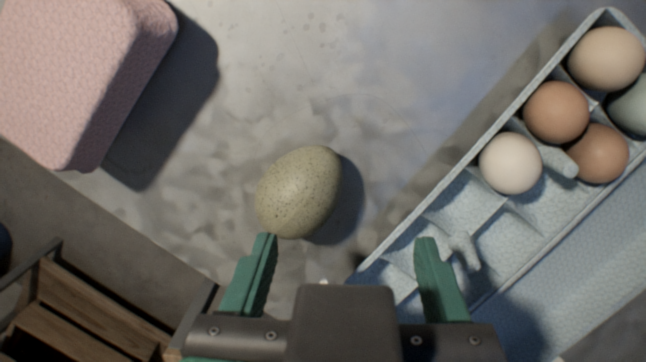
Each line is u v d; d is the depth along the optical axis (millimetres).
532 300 345
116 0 217
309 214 269
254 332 133
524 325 356
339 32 279
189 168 325
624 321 354
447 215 311
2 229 1451
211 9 279
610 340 363
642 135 258
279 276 357
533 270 333
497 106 289
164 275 1484
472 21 269
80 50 226
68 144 249
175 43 290
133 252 1457
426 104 293
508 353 364
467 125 296
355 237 337
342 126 304
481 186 293
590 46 225
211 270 361
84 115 241
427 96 291
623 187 300
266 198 272
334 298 118
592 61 224
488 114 292
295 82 295
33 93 238
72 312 1295
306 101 299
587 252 323
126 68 236
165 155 323
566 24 264
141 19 224
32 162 1353
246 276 182
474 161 288
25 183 1388
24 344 1354
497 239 322
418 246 208
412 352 123
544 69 243
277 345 127
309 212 268
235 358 123
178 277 1481
